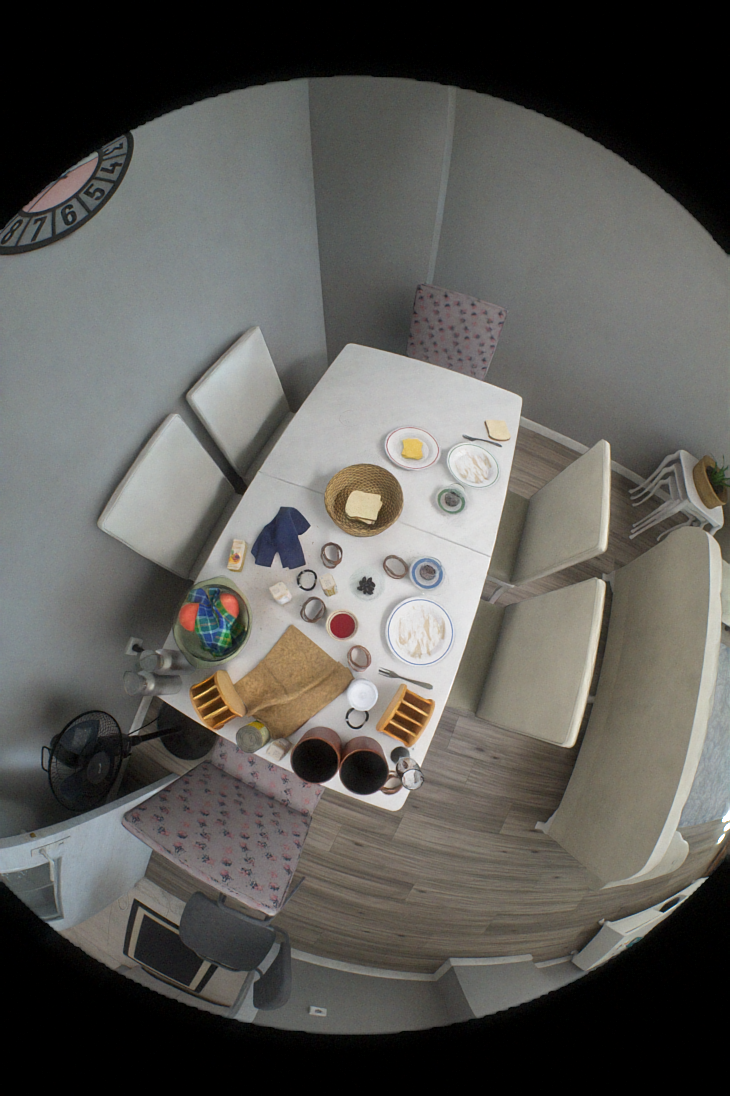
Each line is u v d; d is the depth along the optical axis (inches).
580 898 40.22
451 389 50.66
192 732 57.41
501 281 51.75
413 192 36.11
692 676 30.65
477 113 15.47
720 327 27.68
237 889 20.47
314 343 73.81
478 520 42.11
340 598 38.67
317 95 14.89
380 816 53.40
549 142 15.98
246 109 12.85
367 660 35.38
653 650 42.92
